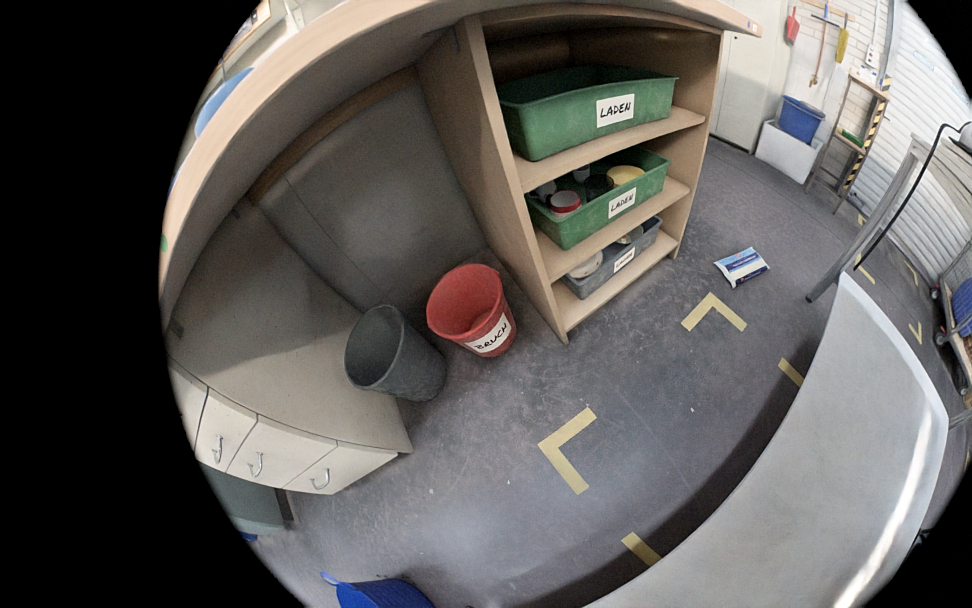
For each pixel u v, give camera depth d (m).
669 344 0.817
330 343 0.525
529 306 0.948
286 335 0.331
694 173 0.694
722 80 1.348
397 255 0.846
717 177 1.404
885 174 0.851
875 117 0.681
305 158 0.377
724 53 1.166
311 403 0.320
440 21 0.129
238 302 0.175
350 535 0.333
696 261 1.016
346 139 0.459
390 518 0.446
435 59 0.282
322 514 0.338
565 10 0.192
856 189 1.178
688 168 0.701
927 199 0.529
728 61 1.193
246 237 0.230
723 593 0.190
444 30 0.173
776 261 0.985
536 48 0.646
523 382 0.777
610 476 0.588
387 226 0.748
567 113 0.365
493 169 0.355
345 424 0.402
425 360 0.668
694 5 0.176
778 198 1.275
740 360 0.750
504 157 0.301
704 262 1.010
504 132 0.276
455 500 0.534
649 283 0.969
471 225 1.023
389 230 0.763
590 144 0.430
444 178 0.805
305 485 0.258
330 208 0.538
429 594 0.267
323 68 0.068
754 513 0.310
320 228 0.539
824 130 1.201
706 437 0.622
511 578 0.376
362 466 0.432
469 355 0.841
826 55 0.742
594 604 0.225
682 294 0.928
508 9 0.160
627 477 0.582
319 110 0.220
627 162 0.779
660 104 0.468
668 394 0.719
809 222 1.138
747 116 1.396
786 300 0.861
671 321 0.867
